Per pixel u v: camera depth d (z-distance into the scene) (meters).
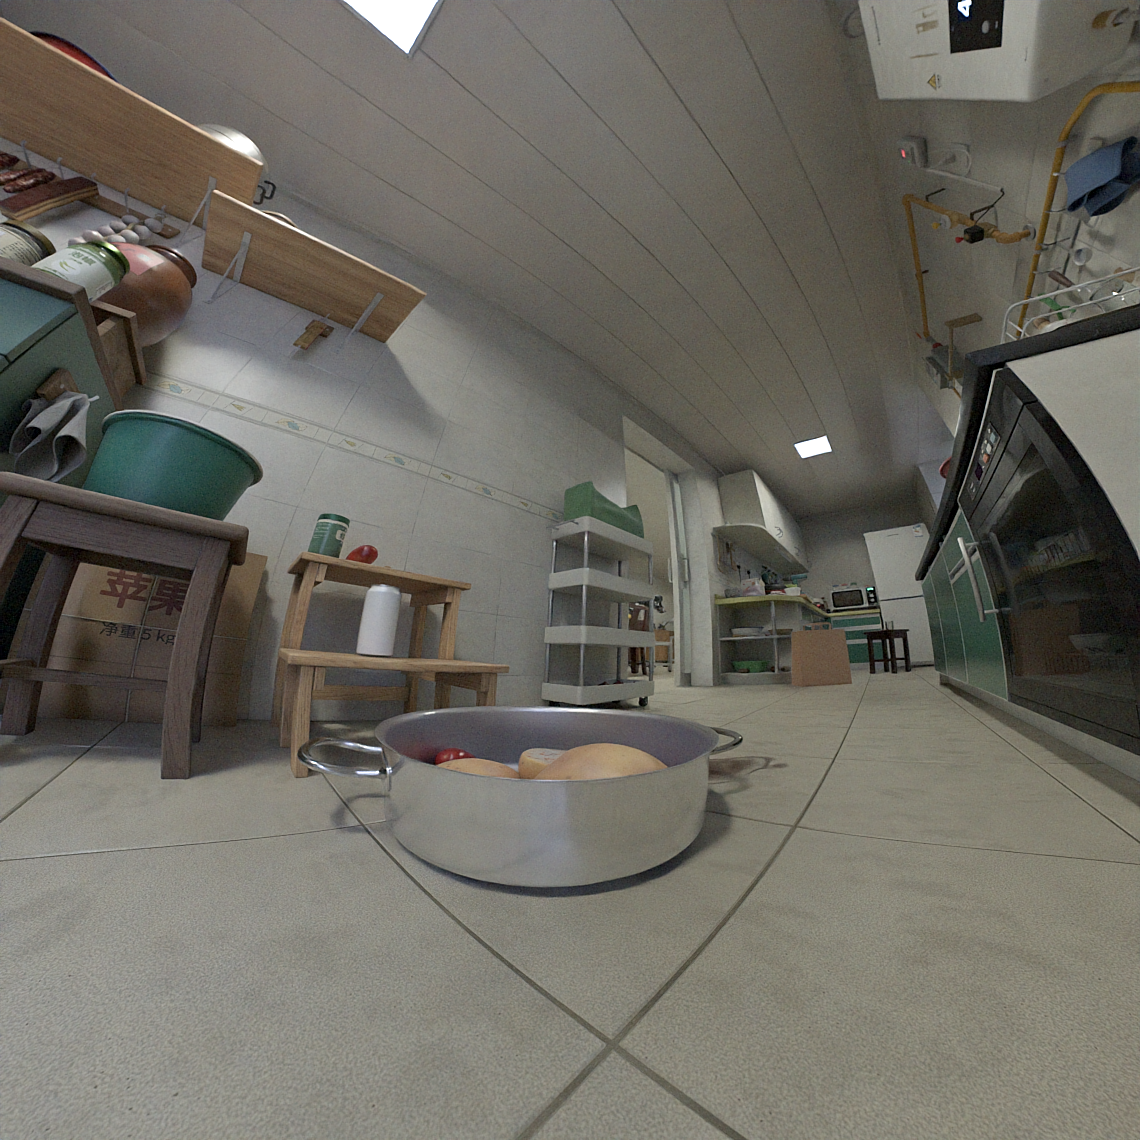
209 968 0.077
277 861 0.189
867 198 0.719
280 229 0.533
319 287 0.757
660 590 9.267
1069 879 0.107
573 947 0.139
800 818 0.317
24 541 0.224
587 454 1.779
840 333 1.499
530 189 0.862
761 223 0.940
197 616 0.357
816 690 1.640
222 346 0.665
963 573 0.767
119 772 0.247
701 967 0.116
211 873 0.150
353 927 0.135
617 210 0.958
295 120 0.478
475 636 1.118
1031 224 0.335
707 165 0.717
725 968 0.113
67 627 0.371
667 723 0.479
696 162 0.710
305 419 0.844
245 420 0.723
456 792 0.232
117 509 0.290
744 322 1.553
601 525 1.370
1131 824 0.130
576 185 0.845
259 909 0.130
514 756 0.536
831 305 1.321
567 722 0.566
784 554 3.332
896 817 0.271
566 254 1.207
